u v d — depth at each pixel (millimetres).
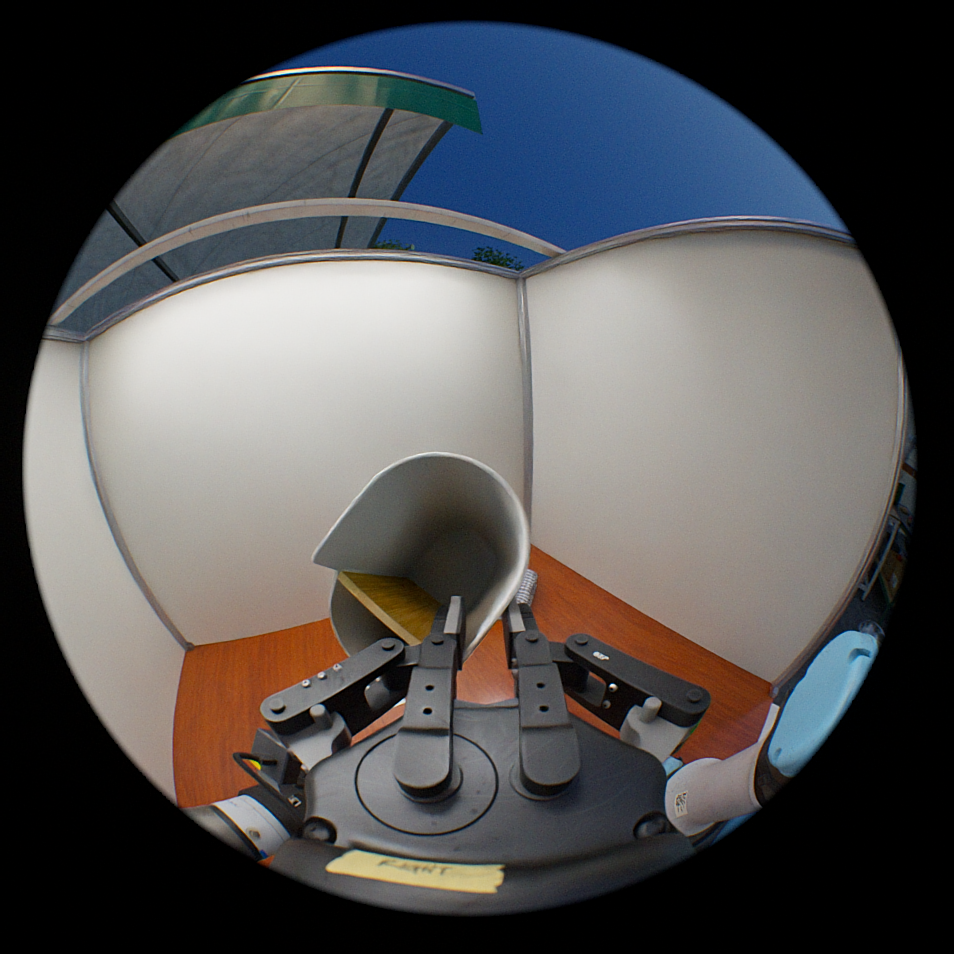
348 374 490
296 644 480
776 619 209
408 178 658
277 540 480
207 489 371
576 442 640
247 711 258
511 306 648
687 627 406
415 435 605
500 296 622
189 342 279
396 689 75
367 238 1143
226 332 324
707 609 365
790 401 192
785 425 210
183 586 343
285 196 535
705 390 335
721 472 337
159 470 291
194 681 253
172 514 322
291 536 498
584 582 677
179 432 311
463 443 680
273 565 483
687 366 353
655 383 422
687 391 367
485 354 646
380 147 443
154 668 163
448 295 551
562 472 705
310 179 500
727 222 151
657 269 327
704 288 266
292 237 872
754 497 280
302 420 463
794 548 200
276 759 77
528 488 823
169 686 177
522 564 116
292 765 81
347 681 59
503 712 51
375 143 400
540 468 780
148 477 273
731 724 152
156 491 290
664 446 437
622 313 433
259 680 348
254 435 413
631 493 527
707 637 355
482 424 696
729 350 272
